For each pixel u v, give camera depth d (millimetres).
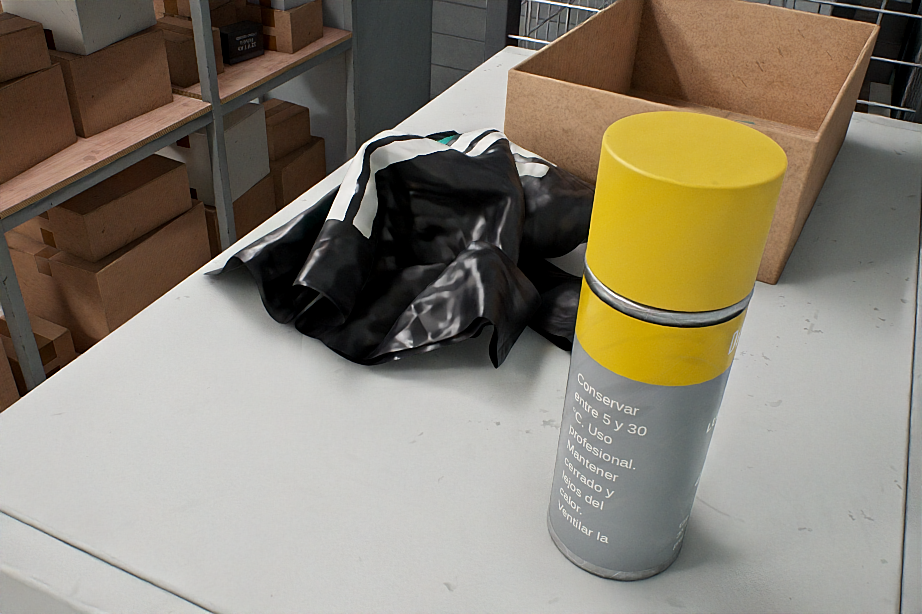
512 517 428
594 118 618
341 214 515
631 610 387
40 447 453
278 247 537
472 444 469
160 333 537
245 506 426
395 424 479
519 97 639
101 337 2332
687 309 313
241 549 405
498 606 385
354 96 3066
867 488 455
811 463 468
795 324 575
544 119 637
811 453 475
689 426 348
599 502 377
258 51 2684
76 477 437
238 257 527
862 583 404
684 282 307
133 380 500
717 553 415
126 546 403
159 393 491
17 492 427
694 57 859
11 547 400
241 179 2763
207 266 602
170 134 2260
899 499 449
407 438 470
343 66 3074
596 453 364
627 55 866
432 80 3641
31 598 393
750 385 521
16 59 1916
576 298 560
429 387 506
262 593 385
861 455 475
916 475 464
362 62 3090
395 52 3295
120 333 535
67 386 493
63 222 2216
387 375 513
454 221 561
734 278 310
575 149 637
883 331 573
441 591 390
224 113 2438
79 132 2152
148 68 2258
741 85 850
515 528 422
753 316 581
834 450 477
